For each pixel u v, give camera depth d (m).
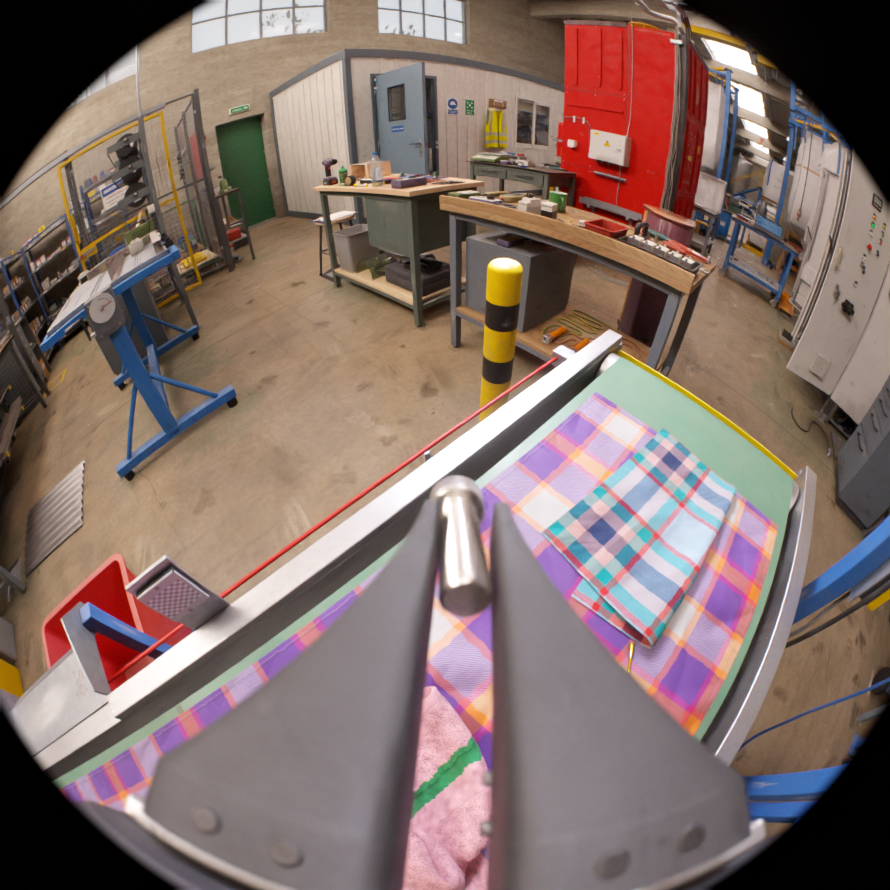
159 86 1.720
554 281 1.528
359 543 0.357
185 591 0.243
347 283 2.614
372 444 1.523
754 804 0.224
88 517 1.246
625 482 0.402
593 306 2.331
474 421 1.597
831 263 0.974
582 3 2.650
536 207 1.169
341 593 0.330
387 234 1.802
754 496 0.379
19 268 1.763
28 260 1.849
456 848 0.145
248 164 4.001
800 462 1.389
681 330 1.335
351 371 1.851
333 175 3.505
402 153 2.971
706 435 0.453
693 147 1.826
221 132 3.243
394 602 0.063
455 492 0.108
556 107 4.130
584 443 0.445
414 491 0.391
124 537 1.196
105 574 0.477
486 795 0.183
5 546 1.012
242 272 3.127
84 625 0.254
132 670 0.560
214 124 2.913
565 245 1.115
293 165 3.917
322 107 2.767
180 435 1.599
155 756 0.184
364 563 0.388
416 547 0.077
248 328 2.261
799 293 2.451
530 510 0.386
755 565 0.314
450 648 0.295
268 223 4.741
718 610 0.290
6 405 1.623
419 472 0.407
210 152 3.232
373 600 0.063
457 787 0.197
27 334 1.947
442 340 2.013
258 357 2.001
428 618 0.069
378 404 1.680
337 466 1.452
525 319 1.545
